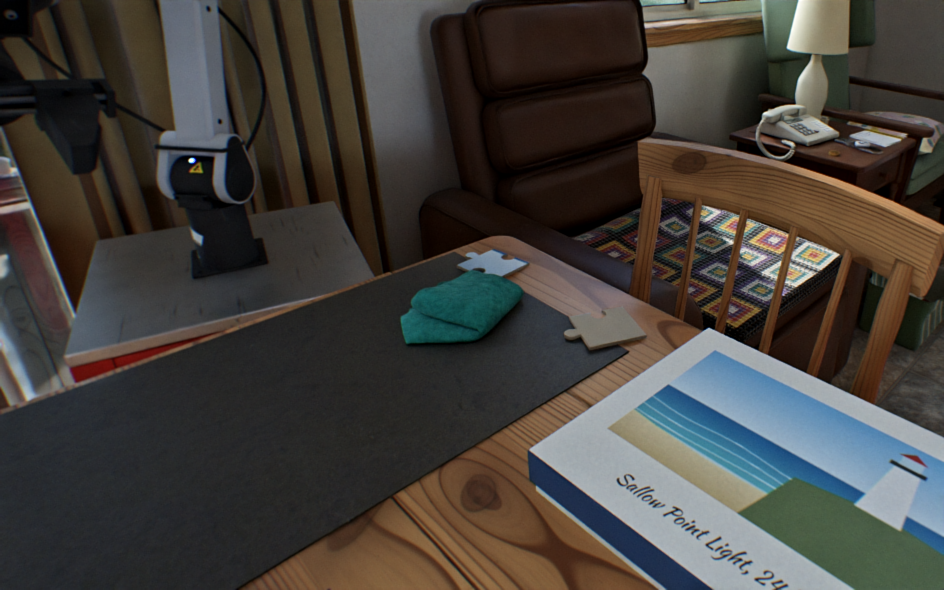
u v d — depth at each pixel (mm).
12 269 2279
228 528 466
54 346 1875
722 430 521
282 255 900
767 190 797
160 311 758
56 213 1068
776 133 2013
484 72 1417
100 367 695
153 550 447
